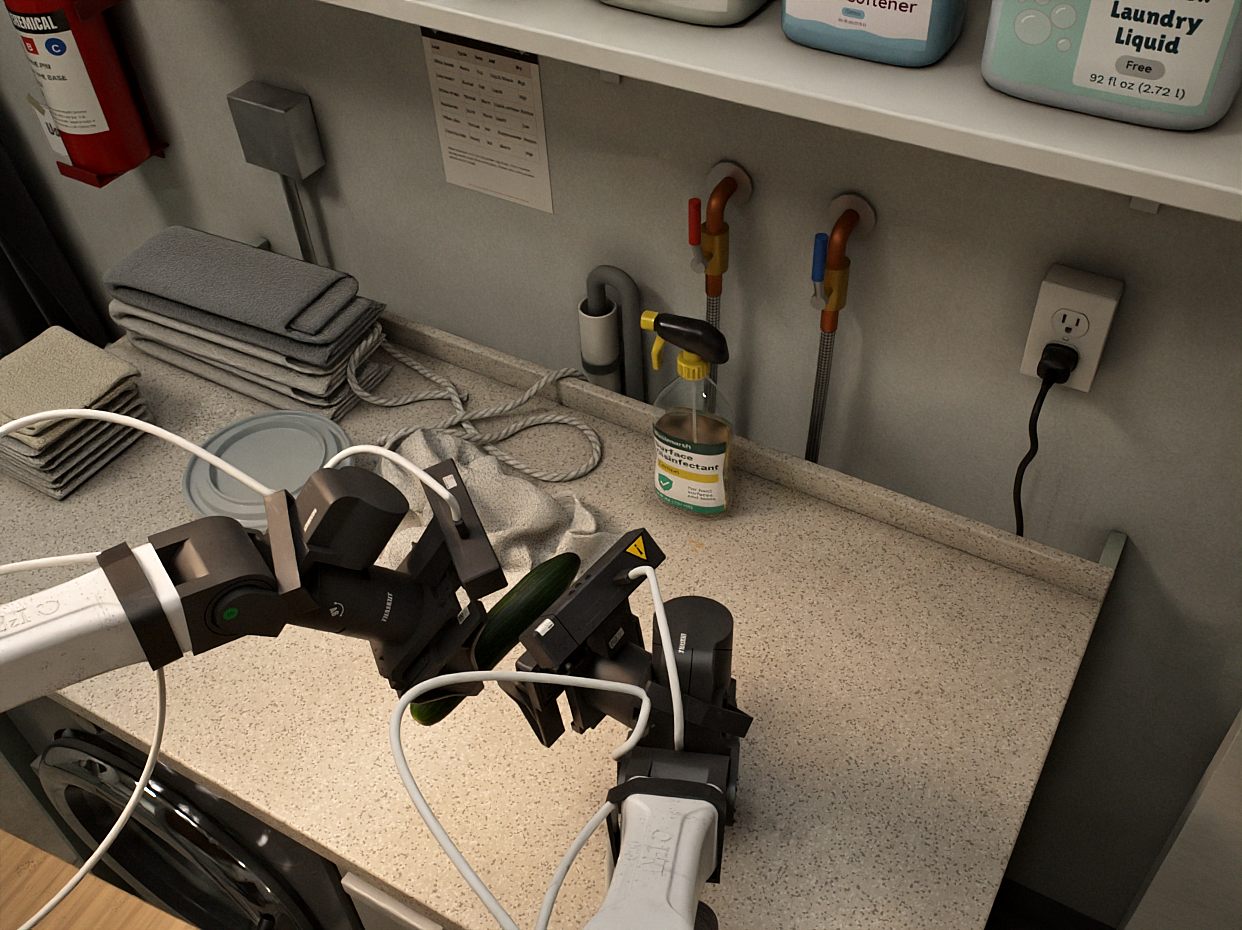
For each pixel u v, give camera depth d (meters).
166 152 1.773
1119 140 0.783
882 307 1.287
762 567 1.295
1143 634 1.399
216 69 1.595
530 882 1.046
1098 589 1.237
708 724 0.813
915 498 1.445
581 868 1.054
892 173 1.177
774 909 1.022
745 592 1.271
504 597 1.022
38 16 1.523
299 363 1.447
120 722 1.178
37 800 1.747
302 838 1.098
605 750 1.138
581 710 0.910
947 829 1.071
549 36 0.925
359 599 0.872
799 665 1.202
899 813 1.083
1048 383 1.134
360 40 1.427
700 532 1.335
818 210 1.249
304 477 1.311
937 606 1.250
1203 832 1.274
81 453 1.398
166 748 1.155
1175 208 1.057
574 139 1.356
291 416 1.375
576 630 0.833
